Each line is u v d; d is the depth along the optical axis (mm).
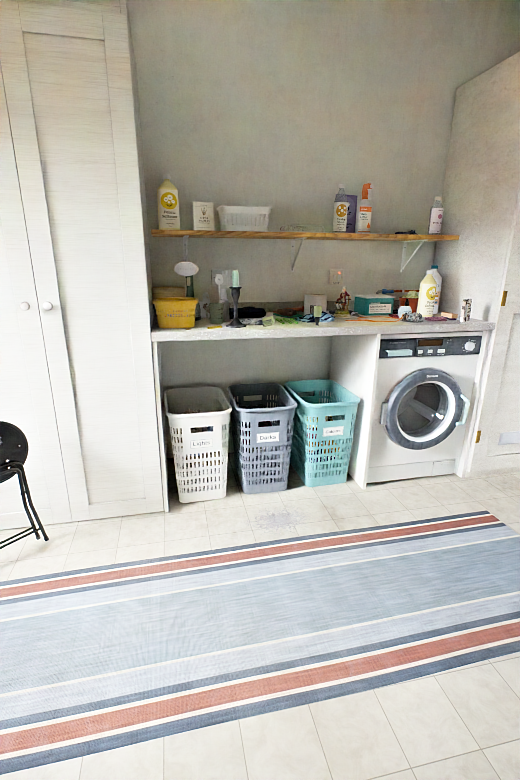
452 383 2140
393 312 2384
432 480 2347
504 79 1944
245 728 1102
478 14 2193
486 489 2258
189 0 1917
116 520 1973
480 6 2184
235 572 1645
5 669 1253
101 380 1780
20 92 1418
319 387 2522
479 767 1020
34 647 1324
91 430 1838
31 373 1704
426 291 2220
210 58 2003
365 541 1830
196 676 1235
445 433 2229
